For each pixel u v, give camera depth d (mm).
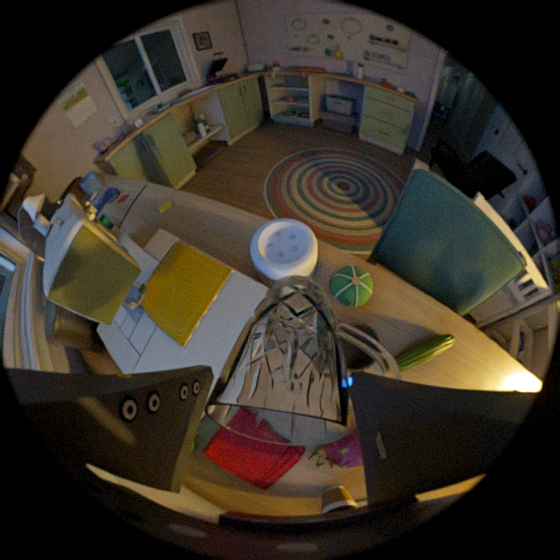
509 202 606
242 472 233
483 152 472
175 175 1526
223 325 289
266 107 2366
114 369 341
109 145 1028
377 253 540
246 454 251
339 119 2036
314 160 1671
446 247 347
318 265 395
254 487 220
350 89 1492
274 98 1855
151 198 574
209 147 2003
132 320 310
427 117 1187
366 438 56
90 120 629
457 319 304
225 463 242
